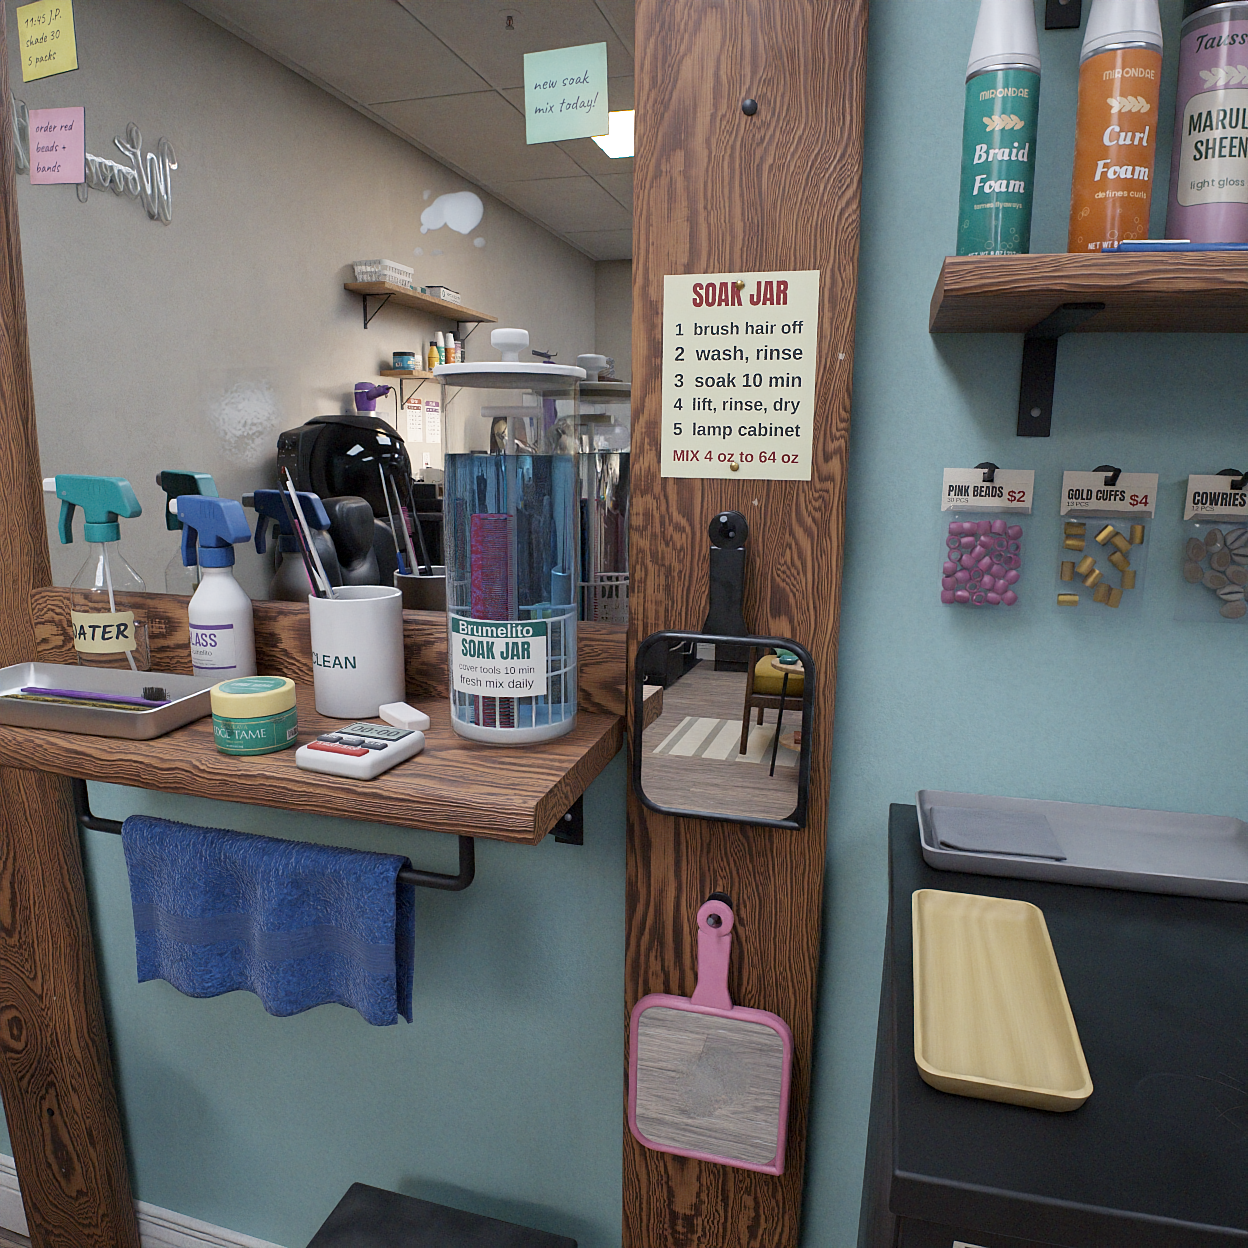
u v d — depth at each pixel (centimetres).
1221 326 65.5
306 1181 113.5
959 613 78.9
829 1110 91.3
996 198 63.2
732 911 85.0
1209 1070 45.6
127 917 113.2
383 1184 109.9
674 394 77.3
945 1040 47.8
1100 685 76.8
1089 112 59.4
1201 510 70.4
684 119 73.0
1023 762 79.8
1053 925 60.3
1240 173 59.1
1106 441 73.2
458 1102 104.1
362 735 71.2
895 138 73.2
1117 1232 37.0
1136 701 76.2
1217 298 53.7
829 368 73.6
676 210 74.5
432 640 88.4
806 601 77.7
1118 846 71.8
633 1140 92.9
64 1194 120.8
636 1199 94.2
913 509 78.4
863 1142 91.0
